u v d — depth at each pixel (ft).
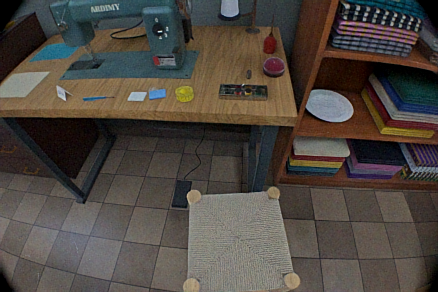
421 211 3.679
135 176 4.386
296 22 2.841
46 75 2.335
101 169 4.515
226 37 2.699
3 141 3.235
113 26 3.086
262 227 2.292
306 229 3.622
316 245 3.446
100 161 4.526
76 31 1.961
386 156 3.408
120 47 2.649
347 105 3.145
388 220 3.629
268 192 2.489
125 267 3.304
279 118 1.777
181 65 2.199
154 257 3.404
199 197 2.471
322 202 3.920
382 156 3.411
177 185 4.048
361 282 3.040
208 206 2.452
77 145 4.321
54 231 3.661
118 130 4.985
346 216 3.729
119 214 3.876
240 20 2.905
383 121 2.864
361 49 2.039
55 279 3.142
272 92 1.954
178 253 3.441
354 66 3.195
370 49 2.026
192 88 2.024
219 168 4.455
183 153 4.728
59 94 2.011
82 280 3.159
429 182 3.697
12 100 2.071
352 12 1.780
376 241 3.416
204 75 2.156
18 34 2.652
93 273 3.234
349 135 2.927
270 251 2.138
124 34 2.914
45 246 3.481
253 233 2.264
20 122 2.951
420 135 2.841
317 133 2.963
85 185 4.159
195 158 4.633
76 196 3.908
